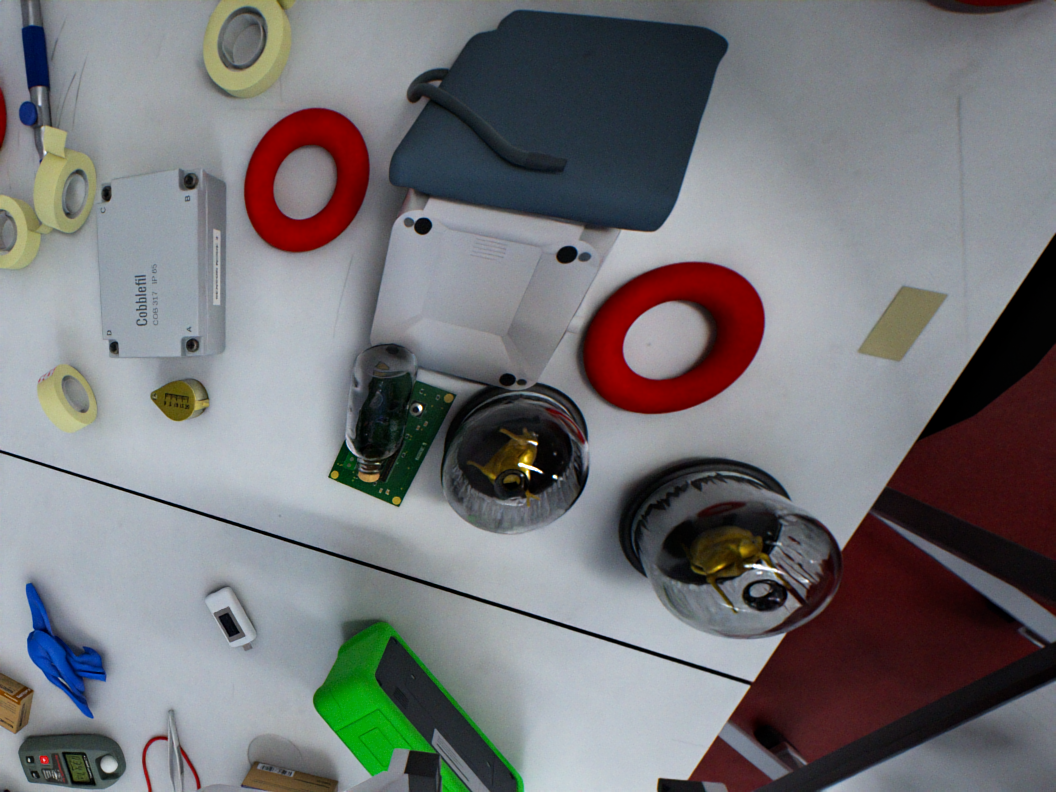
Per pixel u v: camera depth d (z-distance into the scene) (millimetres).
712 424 408
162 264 474
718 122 365
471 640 517
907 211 344
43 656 683
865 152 344
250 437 544
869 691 1122
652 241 393
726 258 381
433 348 422
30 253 570
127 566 642
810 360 379
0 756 824
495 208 345
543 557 475
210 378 543
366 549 531
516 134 322
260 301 505
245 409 538
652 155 305
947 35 320
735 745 1062
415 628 534
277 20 425
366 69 428
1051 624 856
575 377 432
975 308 345
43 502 663
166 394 539
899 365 364
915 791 558
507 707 522
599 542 456
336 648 571
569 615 480
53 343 598
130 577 645
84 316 576
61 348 596
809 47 341
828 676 1141
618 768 499
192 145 491
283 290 495
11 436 654
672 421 416
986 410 957
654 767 487
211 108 477
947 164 333
